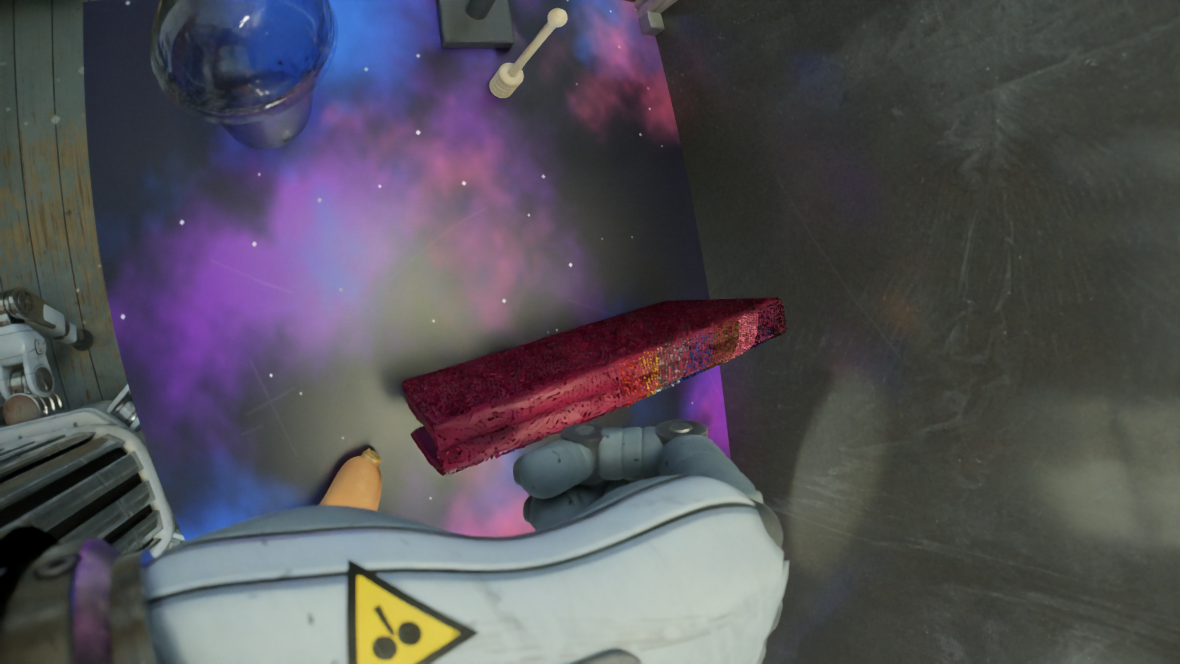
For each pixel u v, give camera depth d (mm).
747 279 401
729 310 298
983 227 216
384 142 292
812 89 293
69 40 561
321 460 275
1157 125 124
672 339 257
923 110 228
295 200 263
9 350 414
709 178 409
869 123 264
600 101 382
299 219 266
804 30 280
